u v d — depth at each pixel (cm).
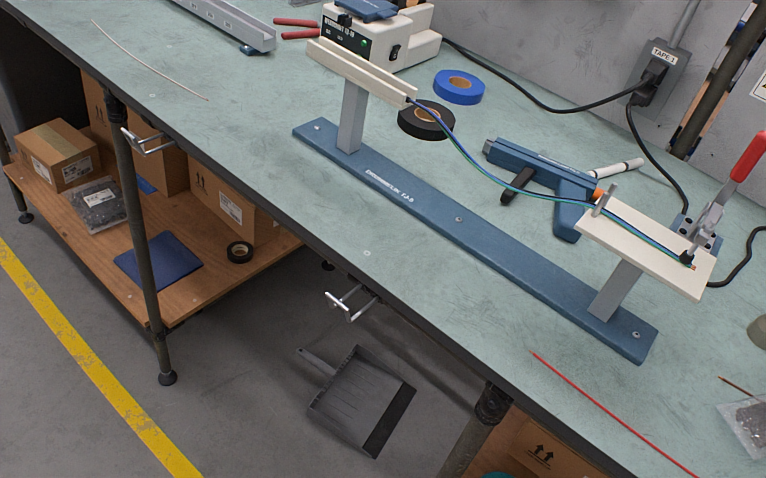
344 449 135.8
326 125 76.0
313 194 66.1
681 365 56.9
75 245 136.2
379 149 76.0
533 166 75.8
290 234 153.9
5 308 144.8
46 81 157.5
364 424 141.3
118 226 143.8
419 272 59.7
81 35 84.6
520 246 64.7
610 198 55.9
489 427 59.3
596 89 94.2
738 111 80.8
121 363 140.8
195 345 149.3
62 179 146.6
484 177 75.8
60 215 142.5
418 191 68.9
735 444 50.5
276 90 82.3
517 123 89.1
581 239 69.6
